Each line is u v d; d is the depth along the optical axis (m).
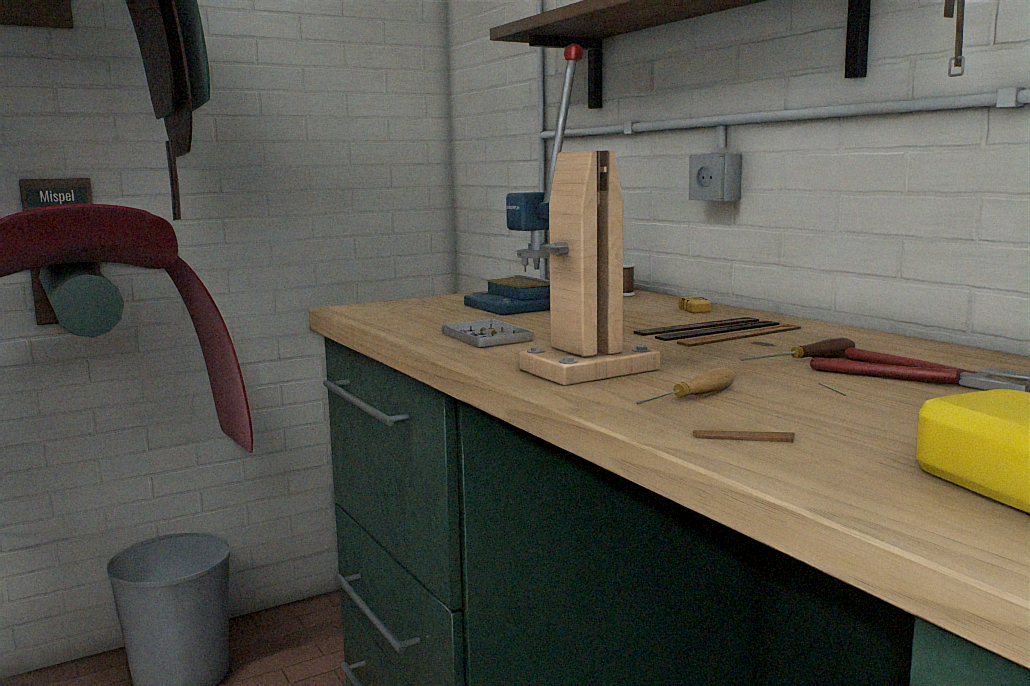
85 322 1.501
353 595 1.490
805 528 0.620
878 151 1.253
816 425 0.821
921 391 0.934
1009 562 0.535
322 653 2.118
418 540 1.310
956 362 1.063
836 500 0.638
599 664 1.376
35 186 1.909
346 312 1.536
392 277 2.378
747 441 0.778
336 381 1.490
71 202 1.948
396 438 1.340
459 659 1.253
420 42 2.314
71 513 2.061
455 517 1.213
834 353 1.095
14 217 1.431
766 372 1.033
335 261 2.290
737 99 1.475
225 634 2.004
